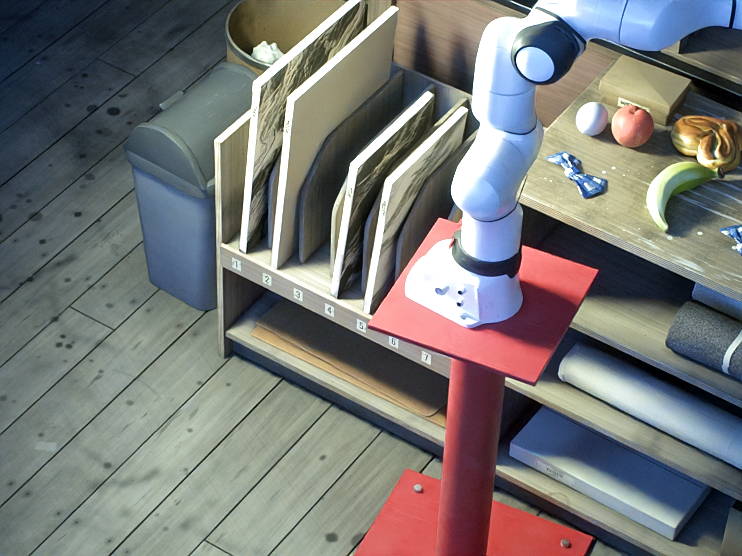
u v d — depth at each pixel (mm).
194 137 4934
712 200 4246
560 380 4611
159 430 4963
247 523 4771
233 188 4830
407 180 4539
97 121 5775
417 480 4864
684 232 4173
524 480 4772
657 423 4482
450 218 4599
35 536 4721
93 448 4916
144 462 4890
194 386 5071
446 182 4712
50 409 4999
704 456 4465
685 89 4420
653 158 4334
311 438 4964
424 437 4877
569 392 4586
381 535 4742
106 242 5426
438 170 4662
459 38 4913
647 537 4665
